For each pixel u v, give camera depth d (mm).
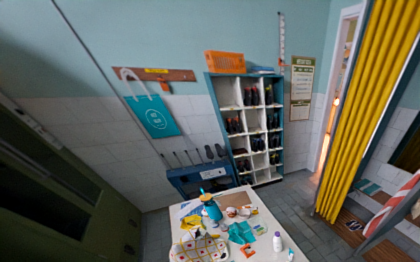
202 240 767
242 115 1912
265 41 1709
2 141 944
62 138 1428
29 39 1063
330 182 1684
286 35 1769
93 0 1086
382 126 1750
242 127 2103
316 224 2252
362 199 2562
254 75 1647
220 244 854
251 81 1883
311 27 1840
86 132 1479
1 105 1078
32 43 1077
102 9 1124
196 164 2219
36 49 1098
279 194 2762
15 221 867
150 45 1336
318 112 2598
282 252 844
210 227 956
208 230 938
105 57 1262
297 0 1622
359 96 1059
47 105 1272
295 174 3321
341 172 1507
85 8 1091
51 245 1035
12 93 1160
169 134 1784
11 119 1109
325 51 2065
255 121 2235
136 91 1469
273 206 2512
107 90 1377
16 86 1150
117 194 1872
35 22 1037
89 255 1215
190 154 2088
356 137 1254
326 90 2295
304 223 2257
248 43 1649
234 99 1918
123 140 1651
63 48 1146
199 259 738
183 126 1841
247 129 2001
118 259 1433
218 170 2205
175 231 923
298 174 3326
